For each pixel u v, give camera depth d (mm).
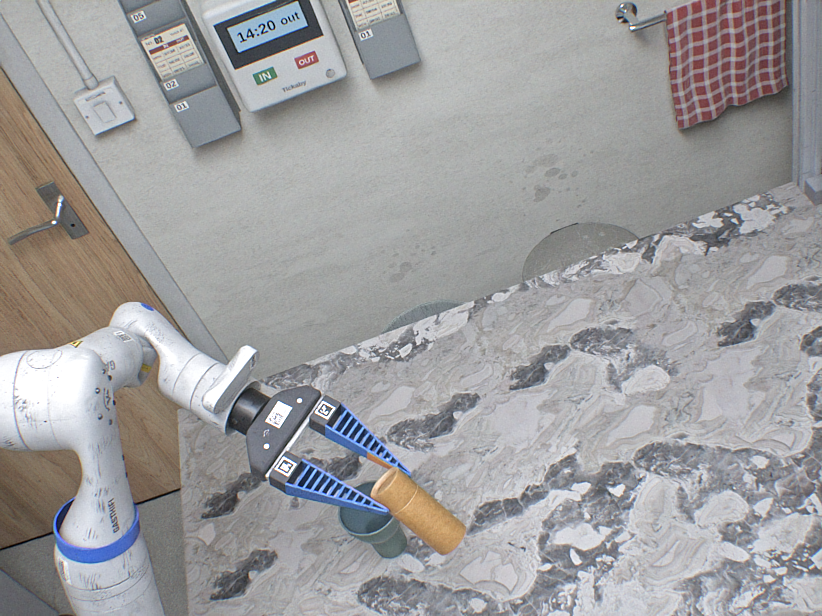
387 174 1939
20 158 1717
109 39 1593
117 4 1552
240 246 1986
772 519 1221
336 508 1447
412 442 1494
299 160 1866
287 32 1529
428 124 1874
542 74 1848
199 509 1522
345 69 1610
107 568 826
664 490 1303
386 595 1316
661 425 1379
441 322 1660
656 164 2082
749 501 1250
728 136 2069
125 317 1059
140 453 2389
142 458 2405
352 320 2216
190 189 1855
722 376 1406
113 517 811
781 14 1769
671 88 1846
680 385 1418
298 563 1396
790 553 1179
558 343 1548
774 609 1134
